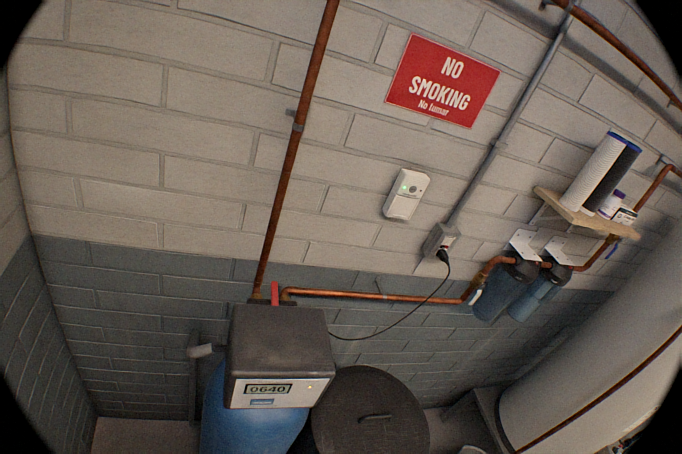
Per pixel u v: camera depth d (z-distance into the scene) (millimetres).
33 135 620
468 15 652
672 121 939
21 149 630
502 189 981
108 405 1363
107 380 1235
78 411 1156
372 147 808
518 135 866
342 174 840
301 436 1151
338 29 629
